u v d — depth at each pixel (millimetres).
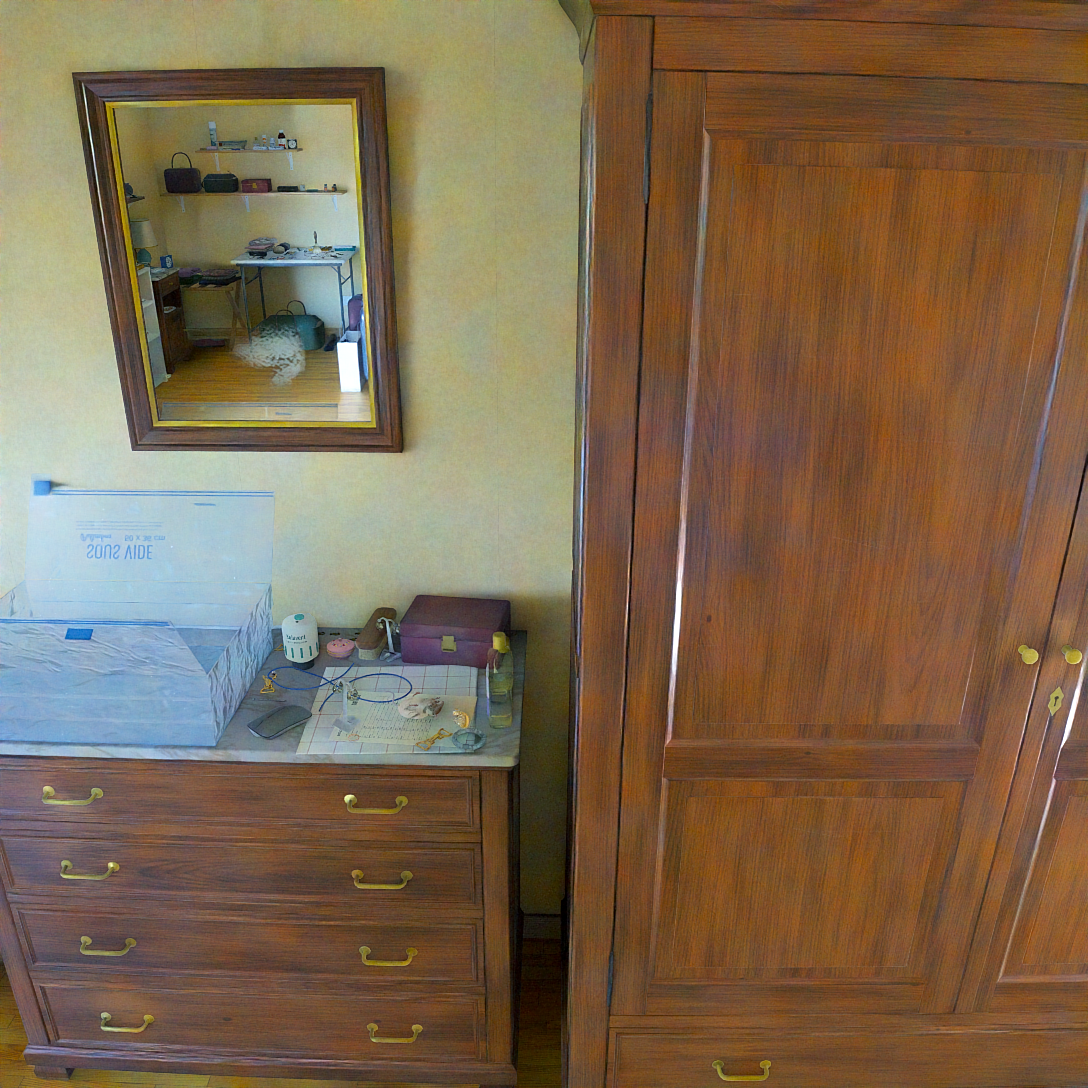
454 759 1577
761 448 1287
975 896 1570
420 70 1629
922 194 1162
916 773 1478
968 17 1079
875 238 1183
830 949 1620
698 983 1650
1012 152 1145
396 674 1823
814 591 1366
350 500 1928
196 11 1595
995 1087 1746
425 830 1654
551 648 2048
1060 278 1201
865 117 1128
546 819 2217
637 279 1203
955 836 1529
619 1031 1693
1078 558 1339
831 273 1200
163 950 1771
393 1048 1859
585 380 1318
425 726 1652
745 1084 1744
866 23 1089
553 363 1819
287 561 1979
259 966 1781
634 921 1595
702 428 1282
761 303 1215
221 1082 1940
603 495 1312
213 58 1623
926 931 1609
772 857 1545
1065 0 1068
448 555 1970
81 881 1711
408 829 1654
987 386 1251
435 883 1698
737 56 1105
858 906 1583
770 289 1209
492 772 1607
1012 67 1103
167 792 1632
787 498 1314
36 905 1735
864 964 1632
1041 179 1153
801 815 1513
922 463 1292
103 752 1582
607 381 1253
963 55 1099
